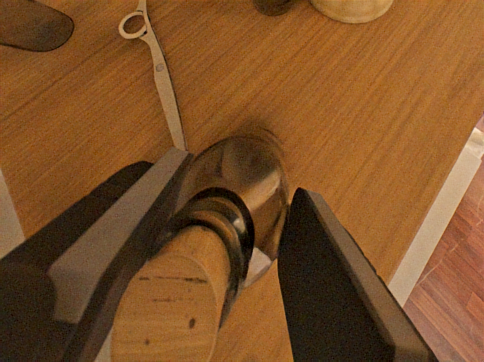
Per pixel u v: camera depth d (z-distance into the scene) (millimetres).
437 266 728
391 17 155
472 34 146
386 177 113
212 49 150
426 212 106
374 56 142
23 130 131
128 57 150
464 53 141
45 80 145
